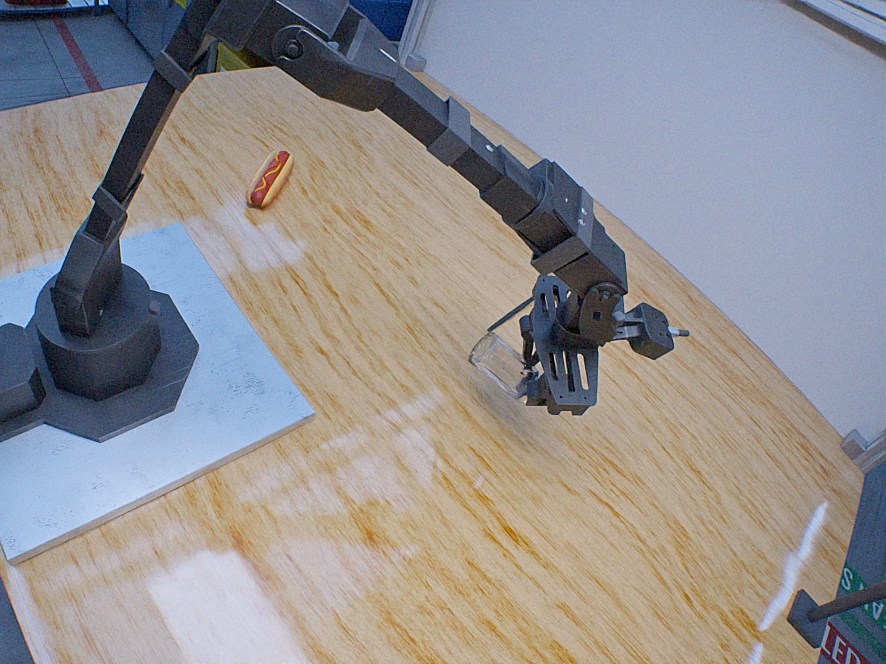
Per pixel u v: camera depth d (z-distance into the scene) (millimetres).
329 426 587
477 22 1193
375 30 338
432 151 350
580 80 1069
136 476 462
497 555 541
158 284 621
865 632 1647
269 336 643
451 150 349
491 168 361
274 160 838
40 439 446
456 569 518
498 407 677
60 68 2603
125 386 501
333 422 592
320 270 744
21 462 423
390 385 649
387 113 331
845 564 1861
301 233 784
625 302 920
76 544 411
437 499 566
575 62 1060
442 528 545
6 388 412
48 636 349
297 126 988
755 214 901
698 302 1008
